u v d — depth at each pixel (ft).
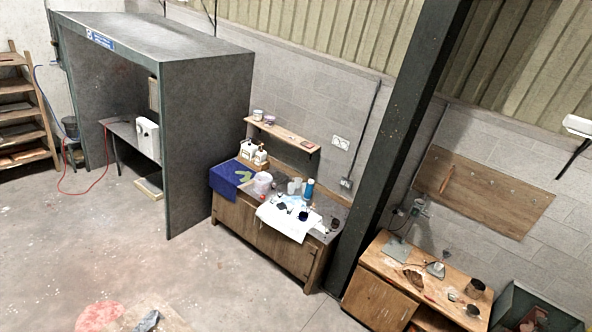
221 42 12.272
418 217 9.476
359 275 10.206
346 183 11.488
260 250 12.637
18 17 12.742
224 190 12.309
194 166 12.101
